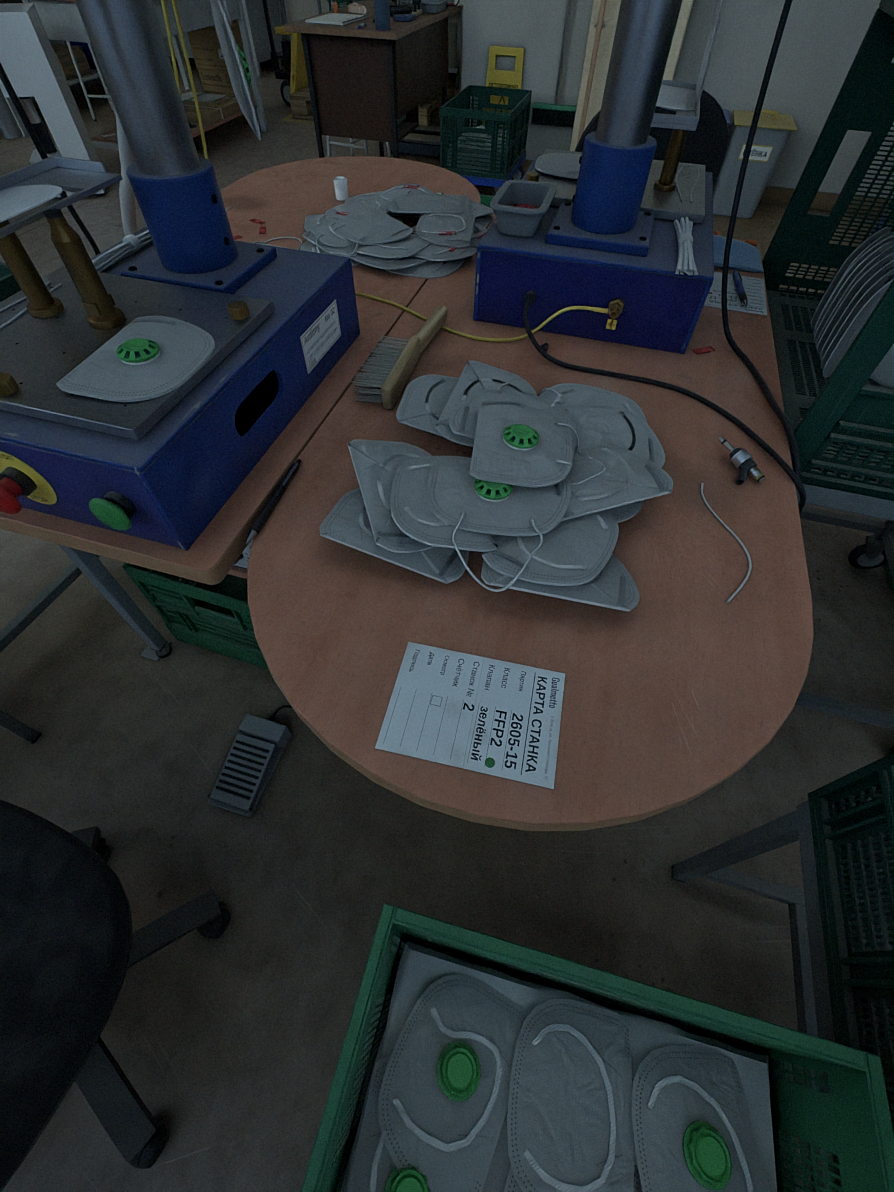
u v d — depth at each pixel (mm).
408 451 591
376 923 979
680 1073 472
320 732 434
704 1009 408
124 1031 881
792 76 2877
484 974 519
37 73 2753
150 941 870
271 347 605
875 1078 386
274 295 660
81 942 611
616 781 413
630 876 1032
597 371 758
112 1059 790
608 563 529
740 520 589
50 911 627
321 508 590
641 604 517
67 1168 786
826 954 553
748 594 526
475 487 532
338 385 736
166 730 1195
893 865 510
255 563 540
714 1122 451
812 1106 433
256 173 1272
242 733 1152
